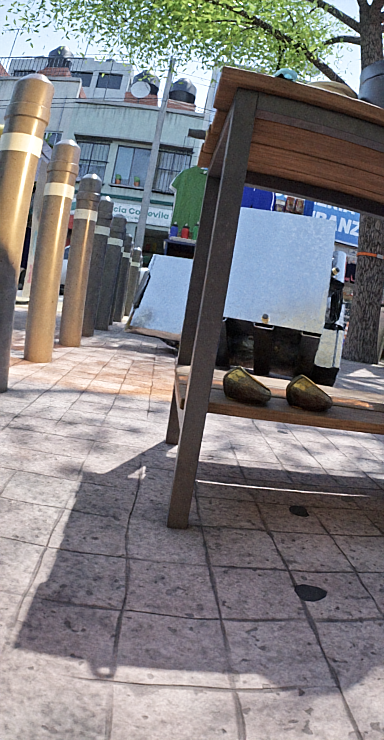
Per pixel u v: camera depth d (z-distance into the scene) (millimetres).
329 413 682
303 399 668
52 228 1600
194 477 607
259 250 2076
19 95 969
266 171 876
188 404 587
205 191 897
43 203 1599
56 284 1666
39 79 969
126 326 2551
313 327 1861
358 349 4472
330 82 580
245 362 2370
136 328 2517
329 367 2058
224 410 637
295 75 490
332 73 3686
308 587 507
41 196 4925
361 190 862
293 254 2044
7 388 1200
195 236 3750
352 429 657
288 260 2031
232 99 557
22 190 1047
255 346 2065
